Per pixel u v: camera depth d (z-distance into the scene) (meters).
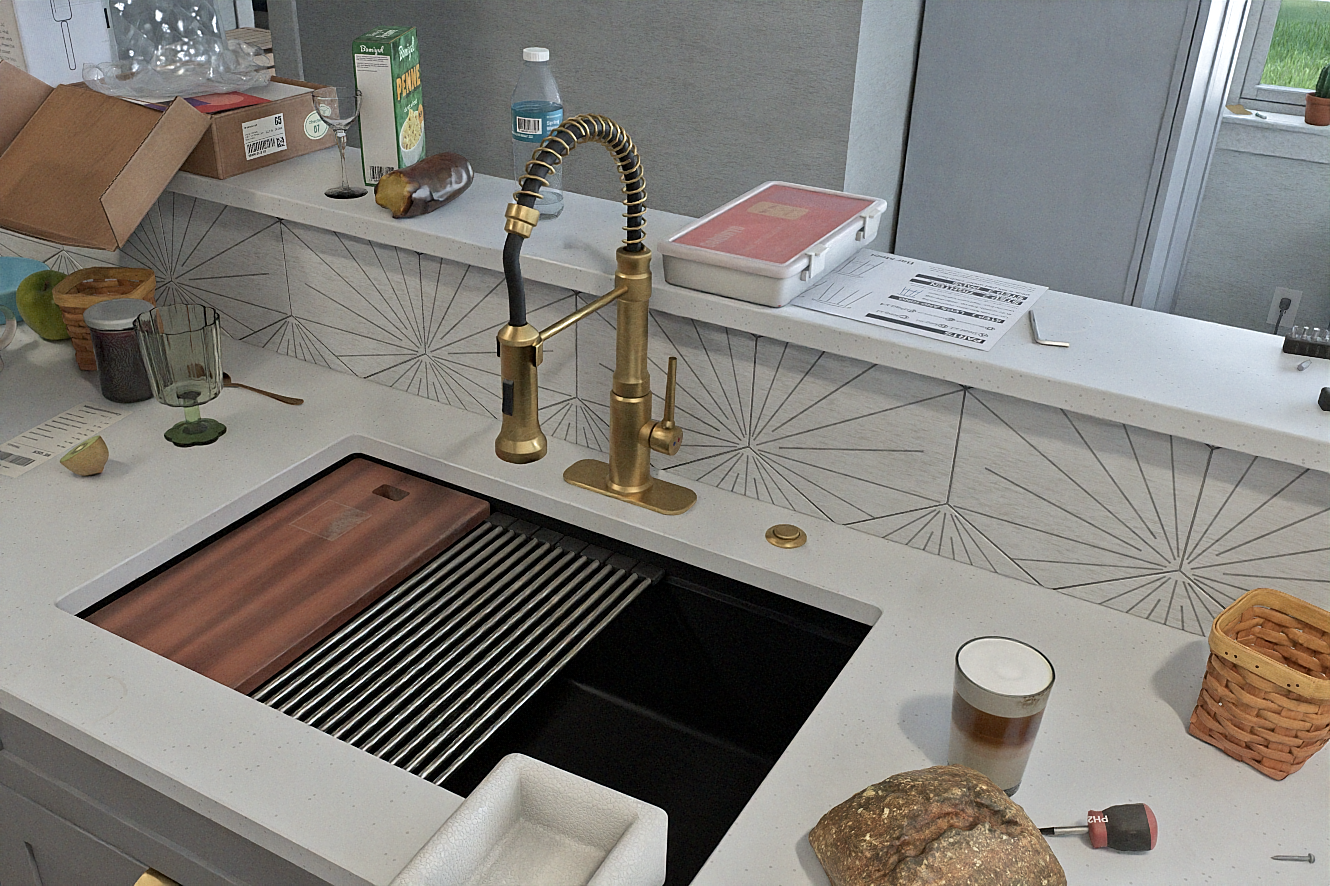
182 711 1.124
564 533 1.490
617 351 1.402
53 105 1.746
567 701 1.536
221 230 1.764
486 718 1.198
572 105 2.937
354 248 1.647
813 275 1.350
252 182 1.681
